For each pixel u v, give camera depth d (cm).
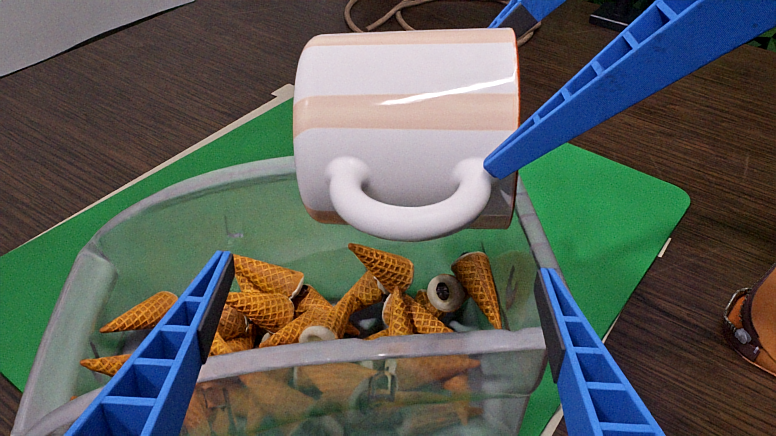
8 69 68.7
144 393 16.1
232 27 79.7
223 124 63.1
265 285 40.8
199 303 17.8
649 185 57.6
